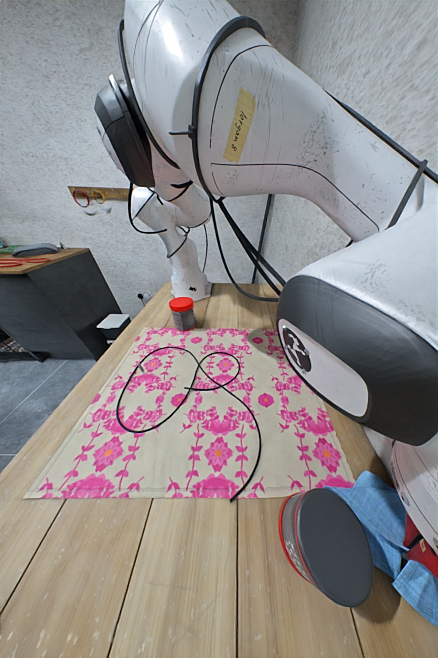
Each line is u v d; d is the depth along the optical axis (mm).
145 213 507
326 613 182
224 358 466
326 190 160
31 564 201
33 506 238
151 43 123
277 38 813
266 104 124
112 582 193
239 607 183
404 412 59
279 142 141
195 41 110
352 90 390
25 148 1037
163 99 130
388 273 59
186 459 285
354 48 386
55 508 237
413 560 184
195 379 410
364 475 268
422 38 242
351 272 73
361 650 169
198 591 190
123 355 465
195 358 455
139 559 206
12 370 1442
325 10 521
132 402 360
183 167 165
